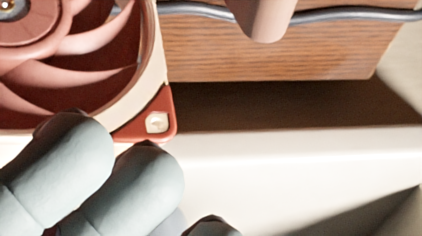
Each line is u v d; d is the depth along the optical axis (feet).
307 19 1.384
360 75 1.613
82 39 0.973
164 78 0.966
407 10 1.448
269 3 0.676
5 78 0.937
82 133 0.399
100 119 0.903
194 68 1.490
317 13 1.384
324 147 1.485
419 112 1.751
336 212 1.702
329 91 1.726
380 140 1.524
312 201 1.629
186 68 1.485
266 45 1.466
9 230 0.388
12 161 0.394
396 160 1.530
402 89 1.777
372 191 1.638
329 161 1.486
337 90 1.733
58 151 0.393
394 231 1.753
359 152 1.499
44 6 0.970
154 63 0.974
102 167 0.404
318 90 1.721
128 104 0.927
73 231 0.439
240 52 1.471
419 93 1.782
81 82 0.941
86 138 0.398
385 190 1.645
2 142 0.859
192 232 0.467
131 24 1.024
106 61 1.001
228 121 1.623
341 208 1.687
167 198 0.447
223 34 1.414
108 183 0.445
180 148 1.414
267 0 0.674
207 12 1.319
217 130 1.604
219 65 1.495
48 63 0.967
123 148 0.966
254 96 1.673
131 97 0.934
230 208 1.588
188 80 1.521
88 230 0.438
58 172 0.392
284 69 1.546
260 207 1.610
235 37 1.428
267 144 1.460
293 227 1.733
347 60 1.557
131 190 0.440
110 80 0.956
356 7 1.413
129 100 0.930
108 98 0.959
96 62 0.993
